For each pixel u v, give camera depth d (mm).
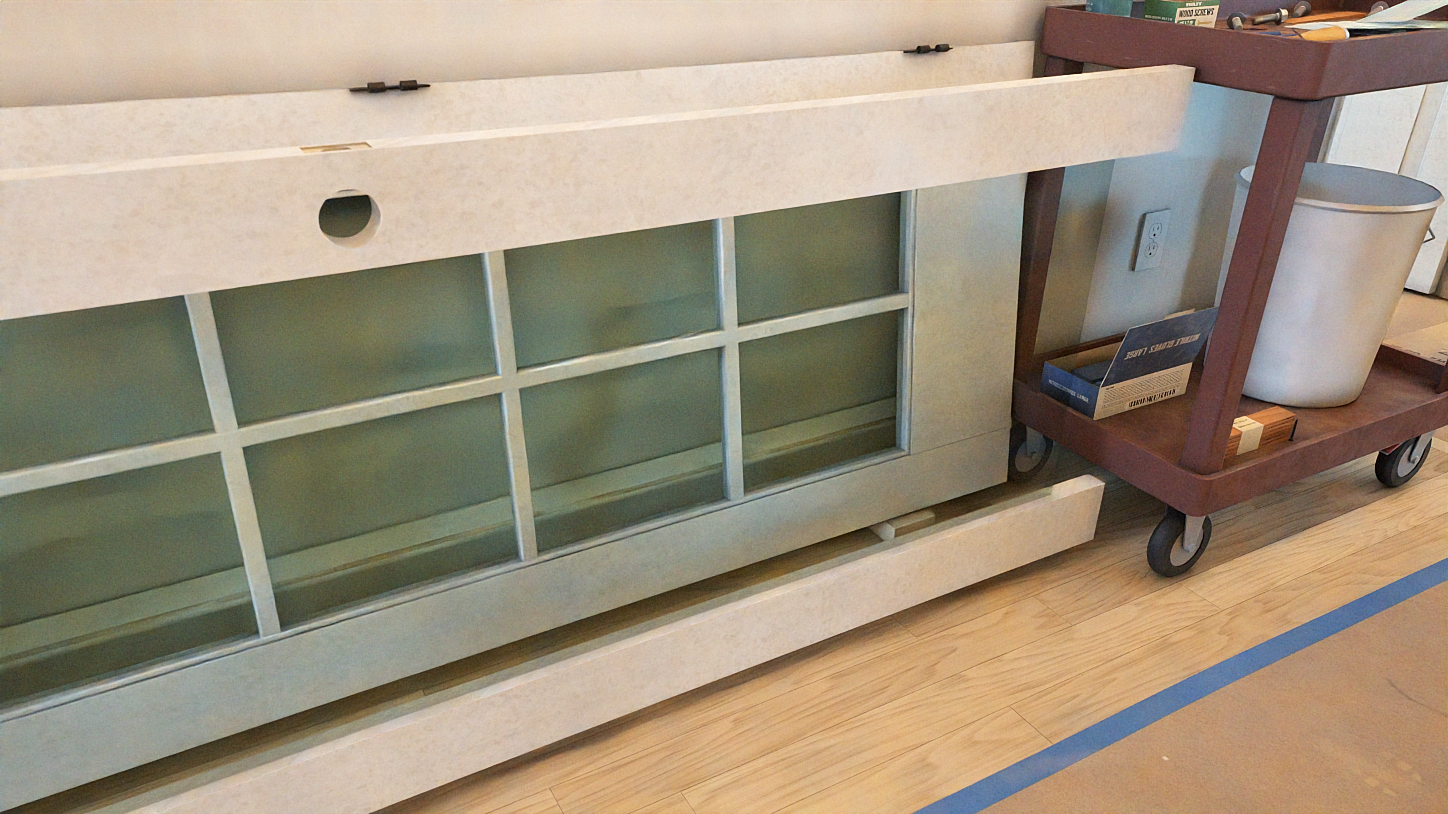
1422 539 1843
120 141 1083
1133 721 1425
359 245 959
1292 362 1843
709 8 1390
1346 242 1727
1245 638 1589
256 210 900
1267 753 1381
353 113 1184
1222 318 1493
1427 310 2842
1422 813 1301
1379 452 1966
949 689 1473
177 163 865
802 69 1455
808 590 1449
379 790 1212
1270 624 1621
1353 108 2981
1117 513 1897
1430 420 1845
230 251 903
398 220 963
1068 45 1612
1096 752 1373
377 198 946
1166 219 2030
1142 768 1351
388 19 1199
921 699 1454
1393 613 1654
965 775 1332
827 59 1471
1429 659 1558
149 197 857
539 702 1282
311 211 923
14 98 1060
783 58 1475
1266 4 1884
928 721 1416
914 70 1550
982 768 1344
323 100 1165
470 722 1240
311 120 1165
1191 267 2140
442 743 1232
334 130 1179
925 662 1523
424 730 1211
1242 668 1527
